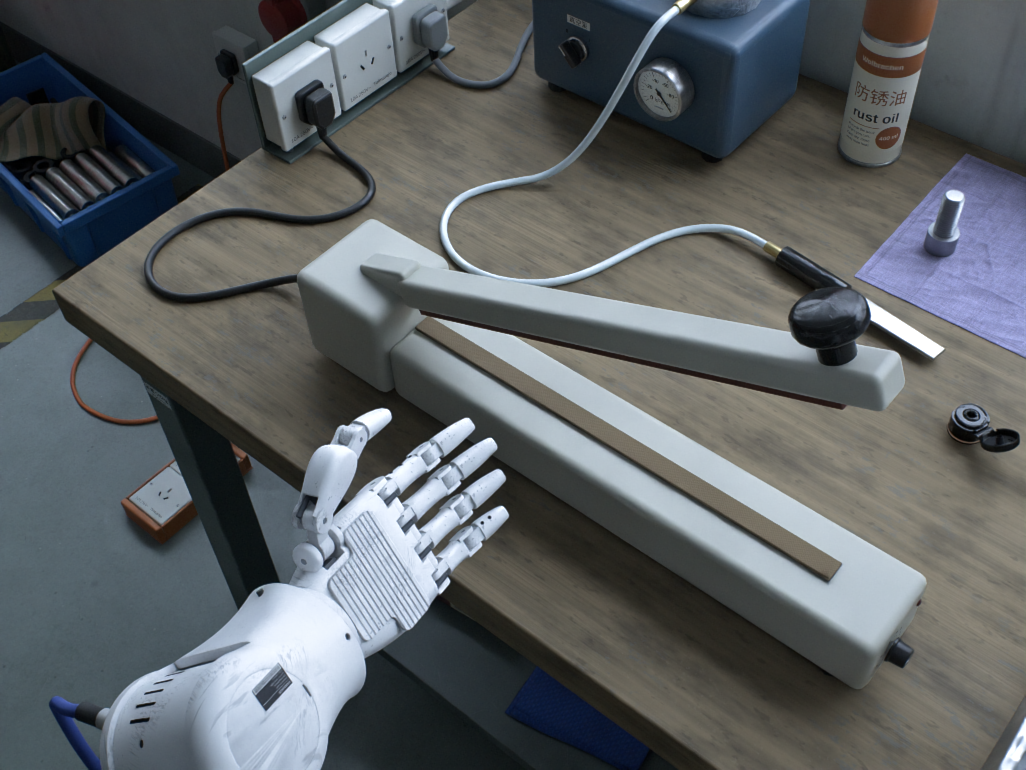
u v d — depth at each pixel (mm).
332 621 632
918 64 1190
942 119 1329
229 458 1403
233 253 1233
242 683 569
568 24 1292
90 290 1207
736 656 917
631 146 1317
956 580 951
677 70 1215
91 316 1183
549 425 985
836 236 1211
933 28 1268
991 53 1242
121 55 2553
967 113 1304
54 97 2775
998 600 938
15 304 2380
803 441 1046
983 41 1240
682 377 1100
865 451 1037
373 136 1348
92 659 1864
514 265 1204
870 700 889
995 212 1222
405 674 1645
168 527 1987
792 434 1052
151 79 2530
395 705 1792
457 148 1328
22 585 1956
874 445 1040
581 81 1334
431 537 748
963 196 1143
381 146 1336
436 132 1348
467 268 1195
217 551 1536
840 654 866
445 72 1405
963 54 1264
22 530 2027
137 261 1232
